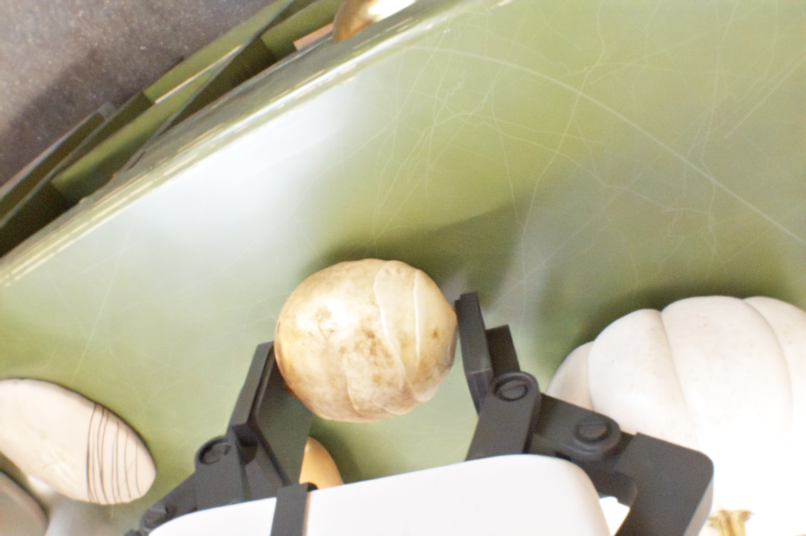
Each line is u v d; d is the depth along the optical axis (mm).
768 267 173
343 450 255
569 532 93
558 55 140
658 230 169
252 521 114
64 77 1123
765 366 141
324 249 185
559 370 182
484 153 159
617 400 153
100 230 188
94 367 237
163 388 240
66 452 255
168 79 903
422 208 172
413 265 186
